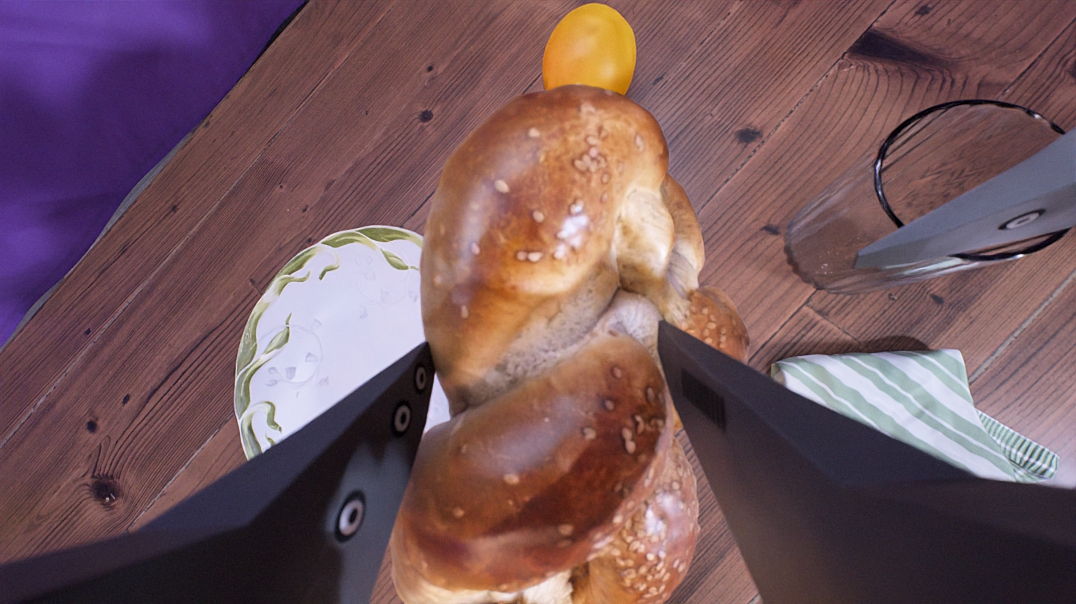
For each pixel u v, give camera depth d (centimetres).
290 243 33.3
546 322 9.9
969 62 23.6
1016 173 8.8
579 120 8.7
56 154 33.6
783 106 25.7
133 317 36.0
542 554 8.0
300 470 5.7
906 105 24.0
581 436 8.1
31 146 32.2
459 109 31.7
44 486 34.8
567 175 8.5
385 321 28.9
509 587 8.4
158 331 35.0
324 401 28.9
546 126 8.6
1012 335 20.8
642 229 11.3
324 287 29.9
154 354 34.6
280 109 36.4
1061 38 22.7
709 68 27.4
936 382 20.3
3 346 150.0
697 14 28.3
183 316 34.6
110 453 33.7
